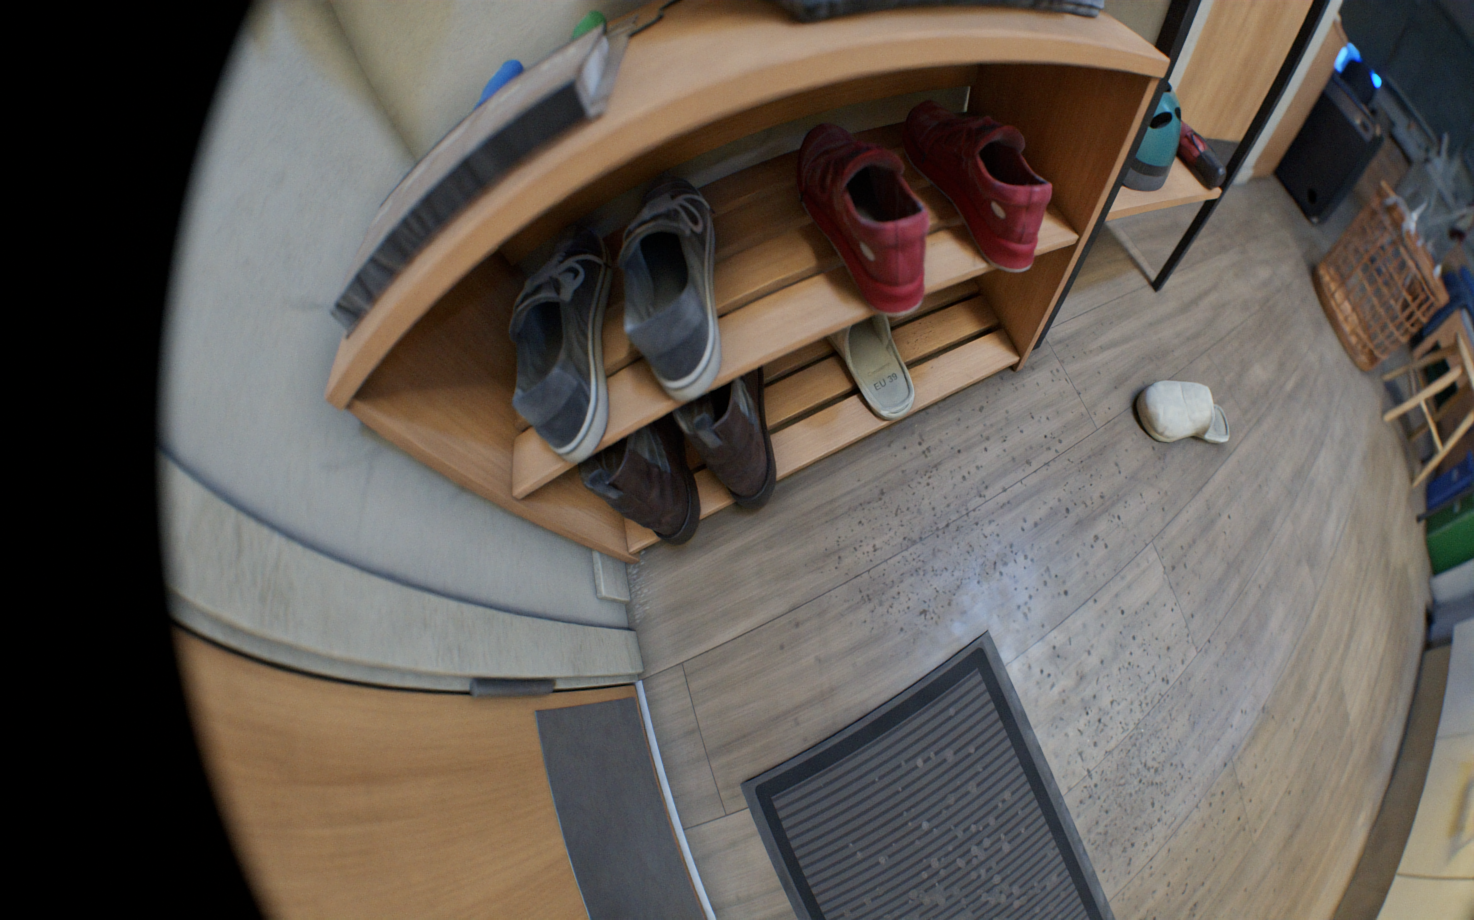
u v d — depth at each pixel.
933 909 0.348
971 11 0.185
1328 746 0.350
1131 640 0.473
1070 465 0.571
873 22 0.166
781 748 0.428
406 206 0.097
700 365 0.284
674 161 0.365
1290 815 0.321
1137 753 0.413
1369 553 0.487
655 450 0.395
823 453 0.535
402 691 0.116
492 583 0.247
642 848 0.297
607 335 0.332
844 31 0.159
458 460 0.208
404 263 0.107
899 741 0.430
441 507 0.204
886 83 0.406
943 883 0.361
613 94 0.145
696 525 0.484
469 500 0.242
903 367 0.560
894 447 0.578
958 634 0.484
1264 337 0.710
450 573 0.198
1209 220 0.875
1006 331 0.615
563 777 0.243
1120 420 0.603
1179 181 0.466
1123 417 0.605
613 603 0.454
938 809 0.398
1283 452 0.588
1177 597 0.492
